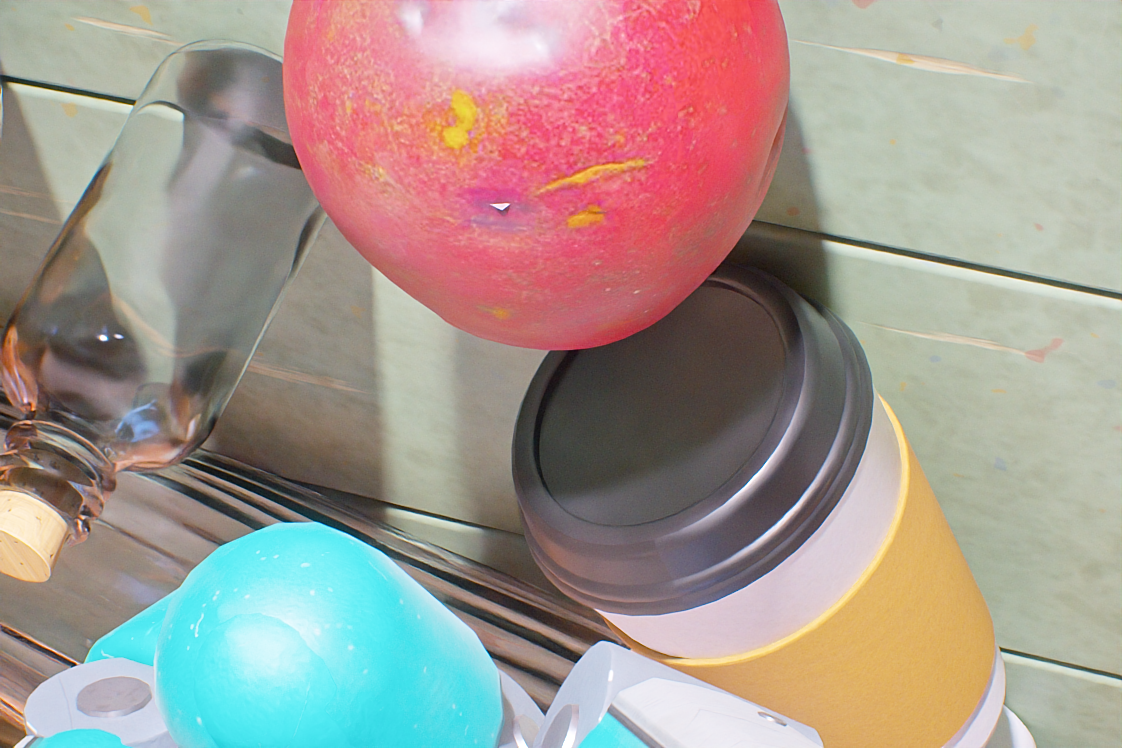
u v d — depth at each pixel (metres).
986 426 0.529
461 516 0.624
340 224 0.429
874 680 0.516
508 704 0.226
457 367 0.578
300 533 0.212
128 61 0.536
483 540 0.629
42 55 0.545
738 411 0.489
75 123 0.559
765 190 0.446
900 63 0.460
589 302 0.431
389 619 0.208
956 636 0.528
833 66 0.467
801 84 0.473
